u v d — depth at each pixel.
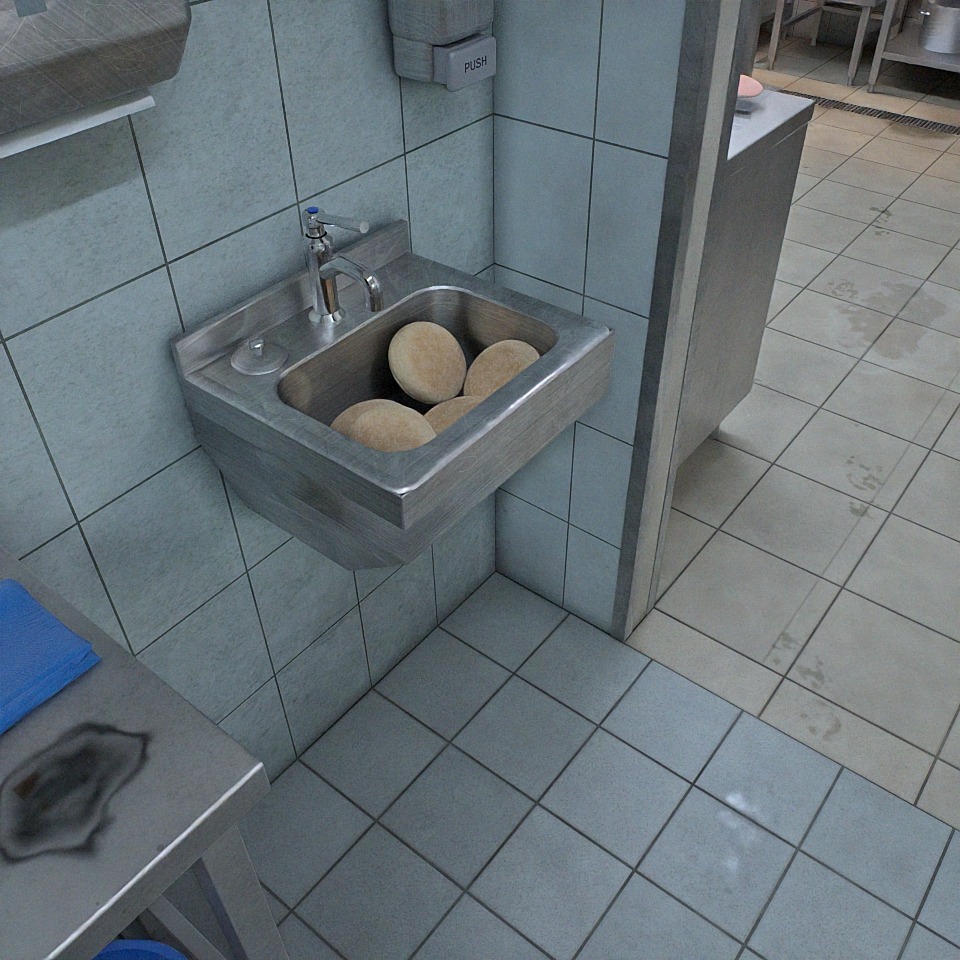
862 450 2.314
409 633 1.815
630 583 1.741
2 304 0.879
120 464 1.073
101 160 0.900
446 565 1.824
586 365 1.109
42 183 0.862
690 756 1.654
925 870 1.481
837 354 2.652
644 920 1.430
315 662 1.584
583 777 1.625
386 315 1.178
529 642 1.861
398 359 1.170
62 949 0.587
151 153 0.941
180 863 0.654
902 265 3.064
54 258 0.903
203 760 0.692
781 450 2.319
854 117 4.159
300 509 1.080
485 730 1.704
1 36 0.649
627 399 1.499
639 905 1.449
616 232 1.337
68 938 0.591
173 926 1.226
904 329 2.753
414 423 1.017
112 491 1.080
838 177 3.634
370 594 1.638
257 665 1.452
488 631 1.885
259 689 1.483
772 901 1.449
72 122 0.770
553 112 1.296
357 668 1.707
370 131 1.178
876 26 4.878
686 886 1.471
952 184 3.573
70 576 1.080
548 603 1.941
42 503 1.008
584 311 1.457
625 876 1.486
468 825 1.559
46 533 1.028
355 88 1.127
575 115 1.276
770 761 1.642
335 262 1.078
